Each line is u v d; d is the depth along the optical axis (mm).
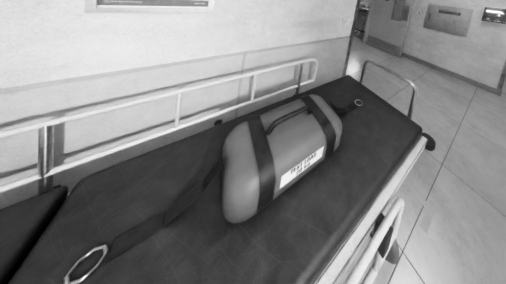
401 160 635
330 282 375
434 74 2391
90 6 510
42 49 477
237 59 839
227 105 850
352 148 645
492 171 1053
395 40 2992
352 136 699
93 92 553
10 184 427
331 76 1354
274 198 460
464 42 2312
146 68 624
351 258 415
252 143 522
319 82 1273
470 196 901
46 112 501
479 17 2207
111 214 405
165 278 327
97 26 533
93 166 586
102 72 558
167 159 538
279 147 517
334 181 526
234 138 539
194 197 432
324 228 419
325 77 1308
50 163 461
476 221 799
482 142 1272
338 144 633
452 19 2424
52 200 420
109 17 545
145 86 634
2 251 338
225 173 457
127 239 368
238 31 816
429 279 617
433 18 2634
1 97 450
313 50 1168
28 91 475
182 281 326
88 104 551
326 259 378
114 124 600
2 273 318
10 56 447
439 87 2036
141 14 591
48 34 478
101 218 397
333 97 945
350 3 1334
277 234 401
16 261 336
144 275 328
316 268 361
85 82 538
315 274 357
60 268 326
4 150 468
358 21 4284
